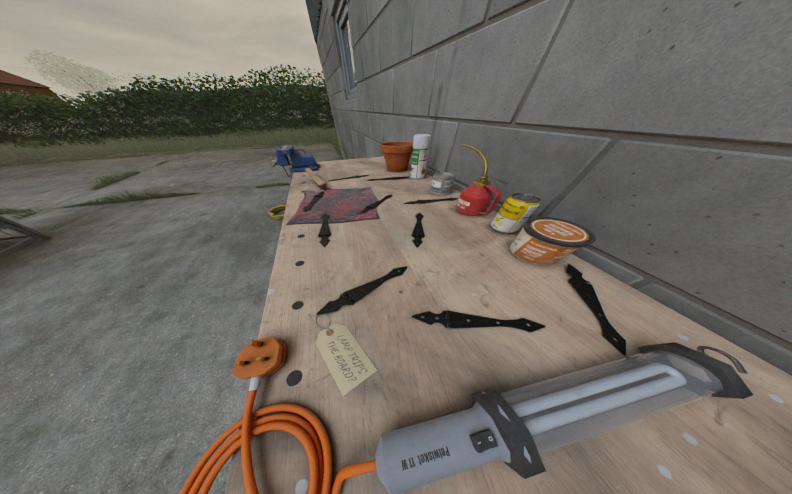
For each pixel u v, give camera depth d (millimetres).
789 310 208
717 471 158
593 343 243
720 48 200
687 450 168
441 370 222
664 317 270
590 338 248
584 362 226
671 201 259
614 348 238
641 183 280
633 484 154
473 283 328
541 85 359
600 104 294
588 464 163
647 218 284
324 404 199
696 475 157
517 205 380
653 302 290
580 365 223
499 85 434
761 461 162
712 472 158
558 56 323
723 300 244
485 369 222
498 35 404
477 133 535
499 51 412
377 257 389
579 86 310
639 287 318
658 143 257
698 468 160
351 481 158
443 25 533
